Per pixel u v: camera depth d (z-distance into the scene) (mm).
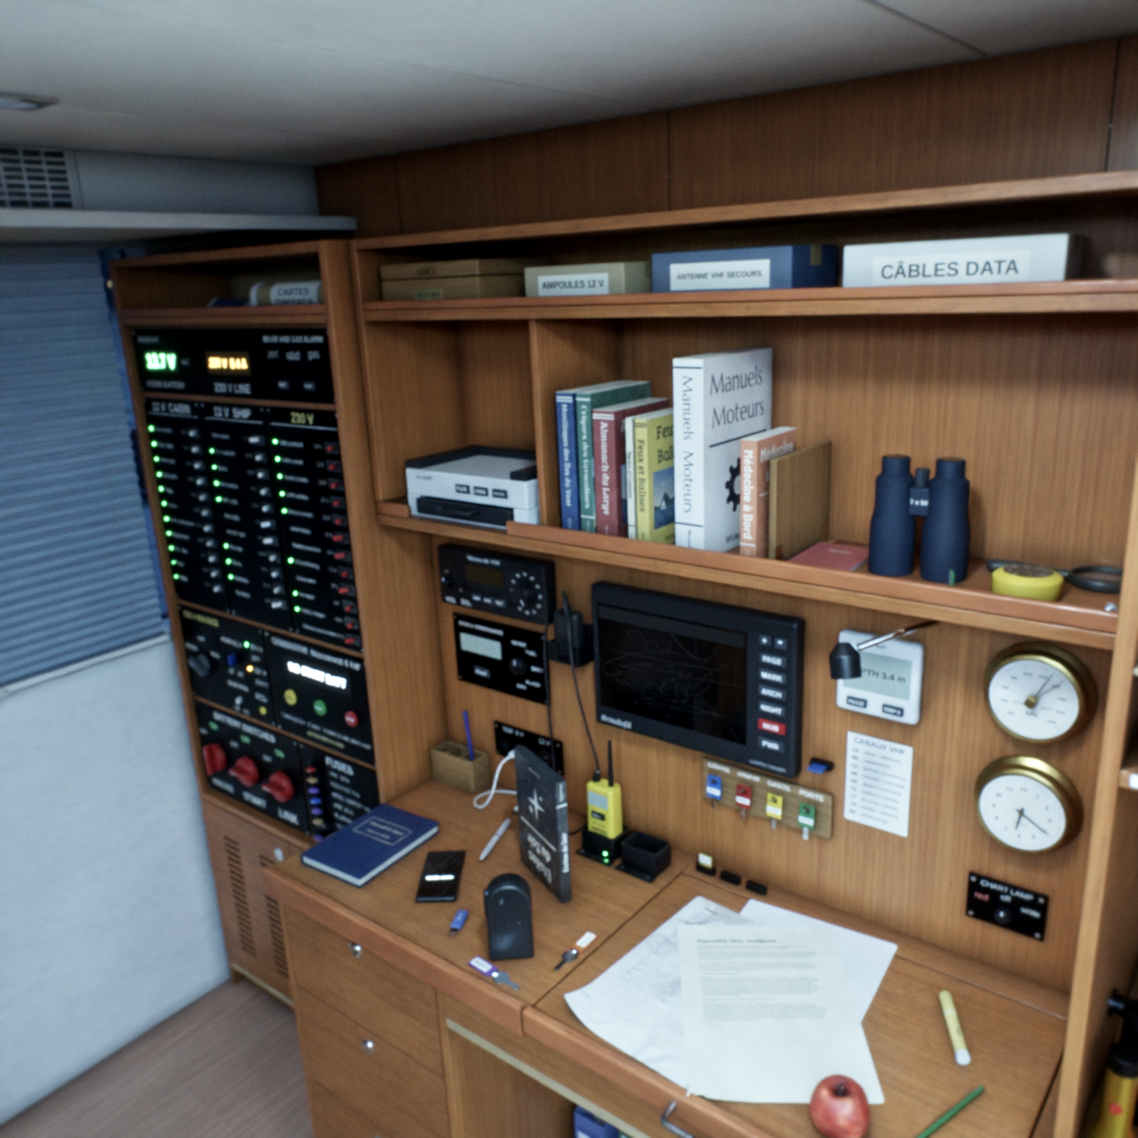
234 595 2218
